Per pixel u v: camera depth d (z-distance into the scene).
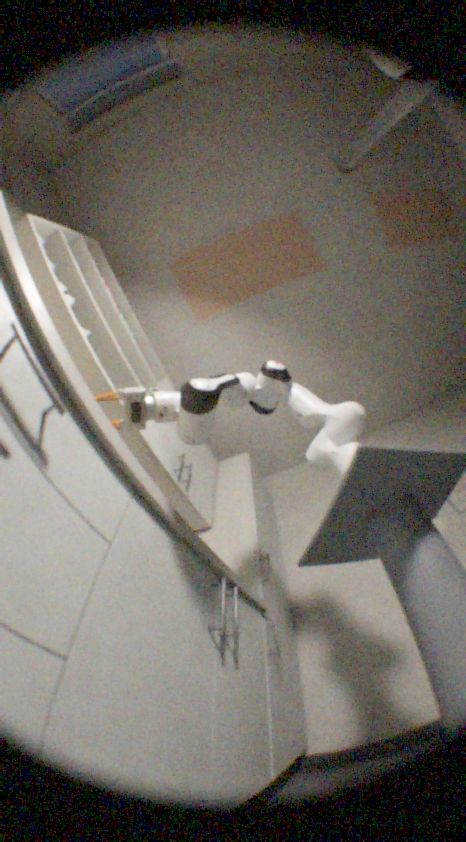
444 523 1.088
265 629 0.704
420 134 0.782
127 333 1.310
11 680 0.074
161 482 1.186
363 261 1.560
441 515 1.148
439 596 0.187
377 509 0.379
